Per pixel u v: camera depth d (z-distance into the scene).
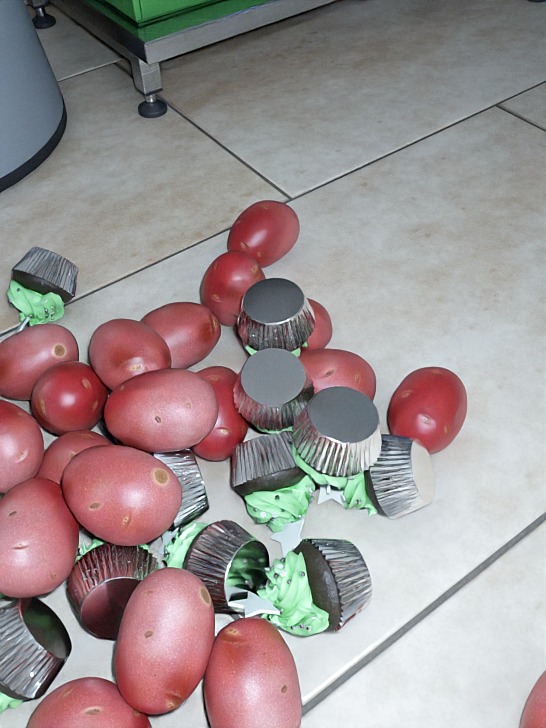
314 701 0.482
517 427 0.625
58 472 0.538
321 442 0.483
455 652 0.498
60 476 0.536
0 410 0.531
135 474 0.472
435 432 0.560
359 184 0.878
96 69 1.108
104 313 0.739
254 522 0.571
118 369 0.567
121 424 0.523
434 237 0.804
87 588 0.471
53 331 0.633
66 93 1.060
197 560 0.487
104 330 0.589
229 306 0.667
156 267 0.786
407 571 0.539
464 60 1.085
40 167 0.928
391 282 0.756
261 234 0.731
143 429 0.519
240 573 0.488
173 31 0.910
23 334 0.629
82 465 0.481
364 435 0.483
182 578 0.446
